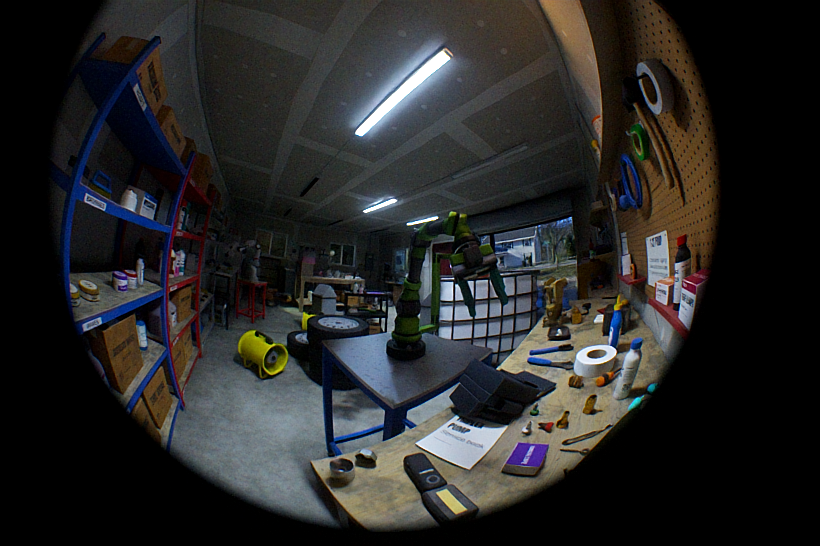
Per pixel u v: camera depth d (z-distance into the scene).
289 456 0.324
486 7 0.742
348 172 2.895
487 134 1.872
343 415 0.876
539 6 0.604
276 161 2.627
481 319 1.592
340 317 1.997
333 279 4.576
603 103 0.370
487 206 4.135
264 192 3.952
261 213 6.045
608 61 0.234
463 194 3.507
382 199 3.958
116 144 0.370
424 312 2.986
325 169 2.829
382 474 0.095
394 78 1.357
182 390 0.367
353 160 2.559
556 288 0.737
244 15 0.755
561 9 0.394
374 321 3.885
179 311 0.823
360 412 0.940
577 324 0.569
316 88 1.450
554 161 2.154
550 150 1.944
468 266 0.354
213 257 3.103
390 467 0.114
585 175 2.375
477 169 2.593
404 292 0.752
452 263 0.378
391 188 3.398
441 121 1.774
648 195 0.273
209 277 2.969
